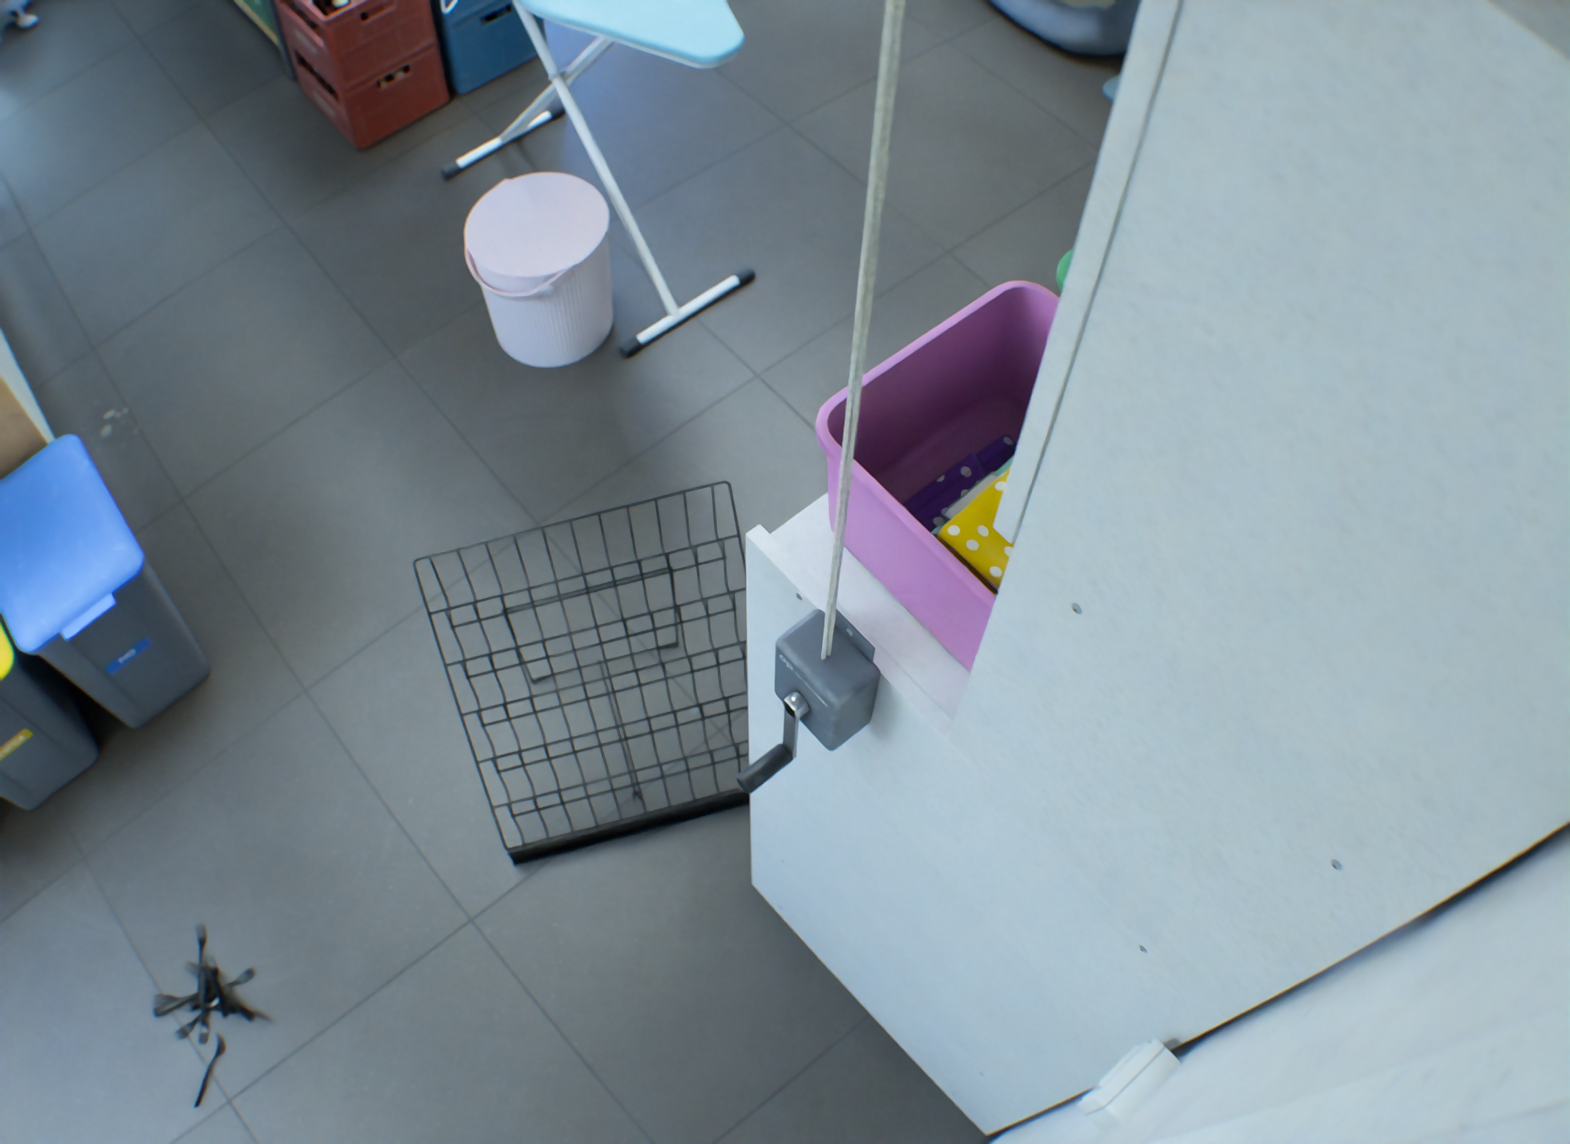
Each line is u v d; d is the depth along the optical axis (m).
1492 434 0.487
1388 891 0.741
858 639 1.195
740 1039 2.264
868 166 3.306
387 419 2.875
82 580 2.094
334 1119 2.143
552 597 2.226
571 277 2.690
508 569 2.704
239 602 2.640
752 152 3.317
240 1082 2.159
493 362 2.960
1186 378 0.631
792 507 2.800
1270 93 0.478
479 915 2.351
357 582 2.675
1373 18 0.415
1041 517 0.823
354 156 3.289
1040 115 3.439
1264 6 0.451
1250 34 0.466
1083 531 0.793
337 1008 2.245
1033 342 1.276
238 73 3.472
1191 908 0.981
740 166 3.290
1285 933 0.880
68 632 2.062
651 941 2.345
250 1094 2.150
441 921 2.341
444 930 2.333
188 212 3.188
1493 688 0.570
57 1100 2.098
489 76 3.419
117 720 2.493
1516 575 0.519
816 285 3.100
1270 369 0.577
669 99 3.412
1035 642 0.931
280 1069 2.179
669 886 2.398
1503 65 0.382
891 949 1.852
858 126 3.381
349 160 3.281
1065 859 1.127
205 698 2.530
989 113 3.431
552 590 2.684
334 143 3.315
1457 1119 0.375
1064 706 0.954
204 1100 2.135
